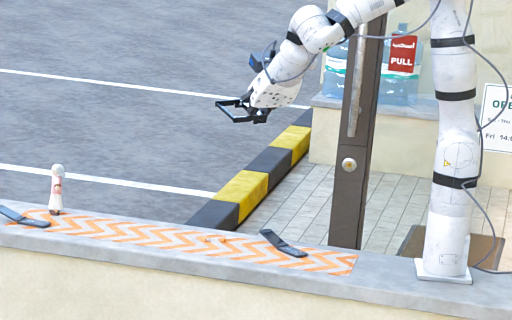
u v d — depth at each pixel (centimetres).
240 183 602.8
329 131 694.5
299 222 586.2
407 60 334.1
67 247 269.4
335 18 245.1
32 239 271.1
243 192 587.2
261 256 268.2
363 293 255.2
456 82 252.6
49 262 273.7
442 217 258.9
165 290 268.5
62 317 276.4
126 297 271.2
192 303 267.7
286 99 267.6
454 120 260.0
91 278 272.2
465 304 250.4
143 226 283.2
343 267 265.2
